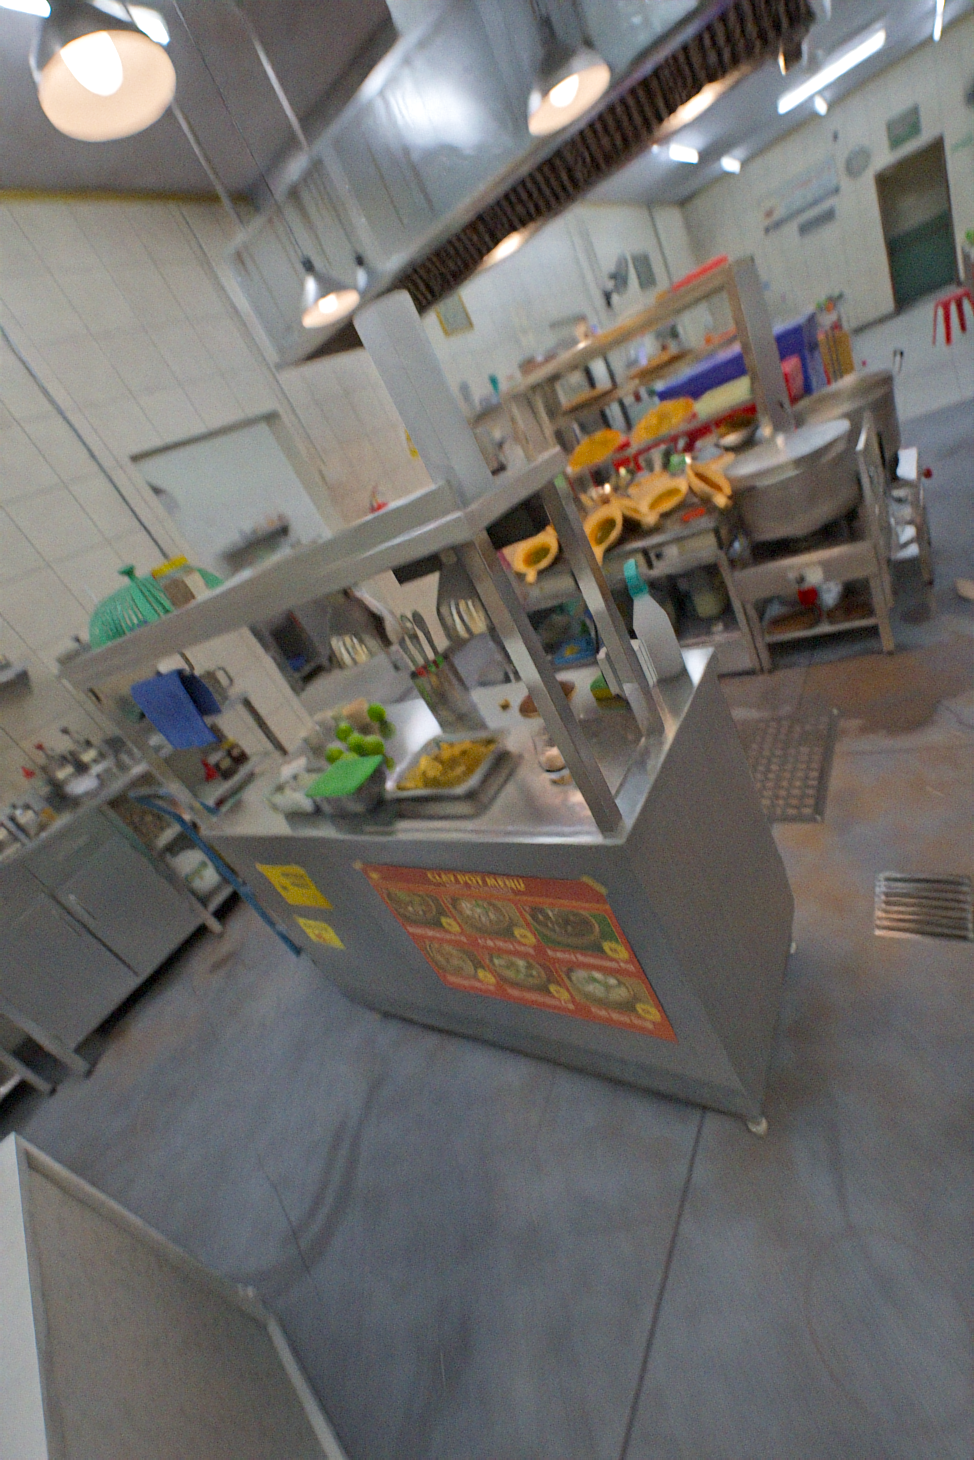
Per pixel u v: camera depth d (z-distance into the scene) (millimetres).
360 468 4476
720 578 2861
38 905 2314
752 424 2884
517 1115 1482
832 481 2219
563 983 1180
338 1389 1177
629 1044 1207
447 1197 1391
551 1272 1185
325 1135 1674
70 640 2926
